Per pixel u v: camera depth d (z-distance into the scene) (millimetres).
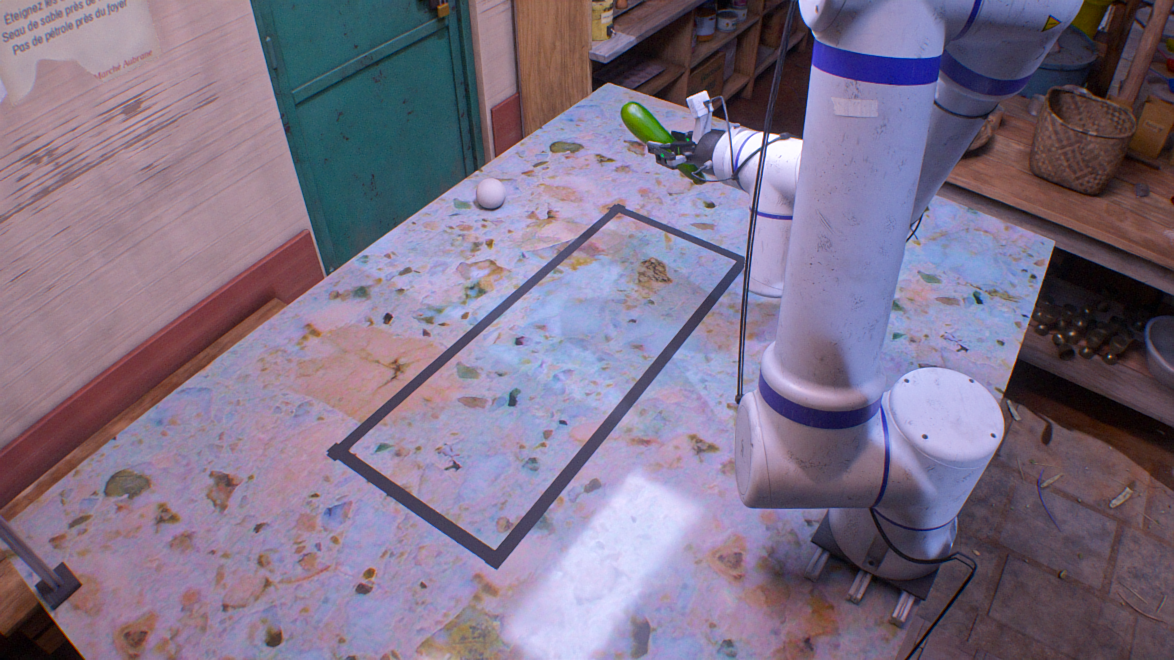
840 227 799
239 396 1387
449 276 1629
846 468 955
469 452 1303
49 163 1491
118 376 1830
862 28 694
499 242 1712
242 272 2075
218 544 1163
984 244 1719
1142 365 2266
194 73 1710
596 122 2090
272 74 1934
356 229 2485
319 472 1269
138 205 1724
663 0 2820
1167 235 1847
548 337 1500
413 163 2588
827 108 755
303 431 1331
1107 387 2201
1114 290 2418
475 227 1751
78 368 1740
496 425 1345
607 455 1300
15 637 1788
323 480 1257
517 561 1156
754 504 991
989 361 1453
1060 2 660
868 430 943
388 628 1074
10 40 1312
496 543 1178
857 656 1041
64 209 1563
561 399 1388
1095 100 1995
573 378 1424
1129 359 2285
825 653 1046
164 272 1861
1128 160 2114
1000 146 2138
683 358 1461
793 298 882
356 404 1377
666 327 1520
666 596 1115
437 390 1402
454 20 2446
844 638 1062
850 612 1091
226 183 1919
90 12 1431
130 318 1822
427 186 2698
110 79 1534
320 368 1439
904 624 1074
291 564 1143
